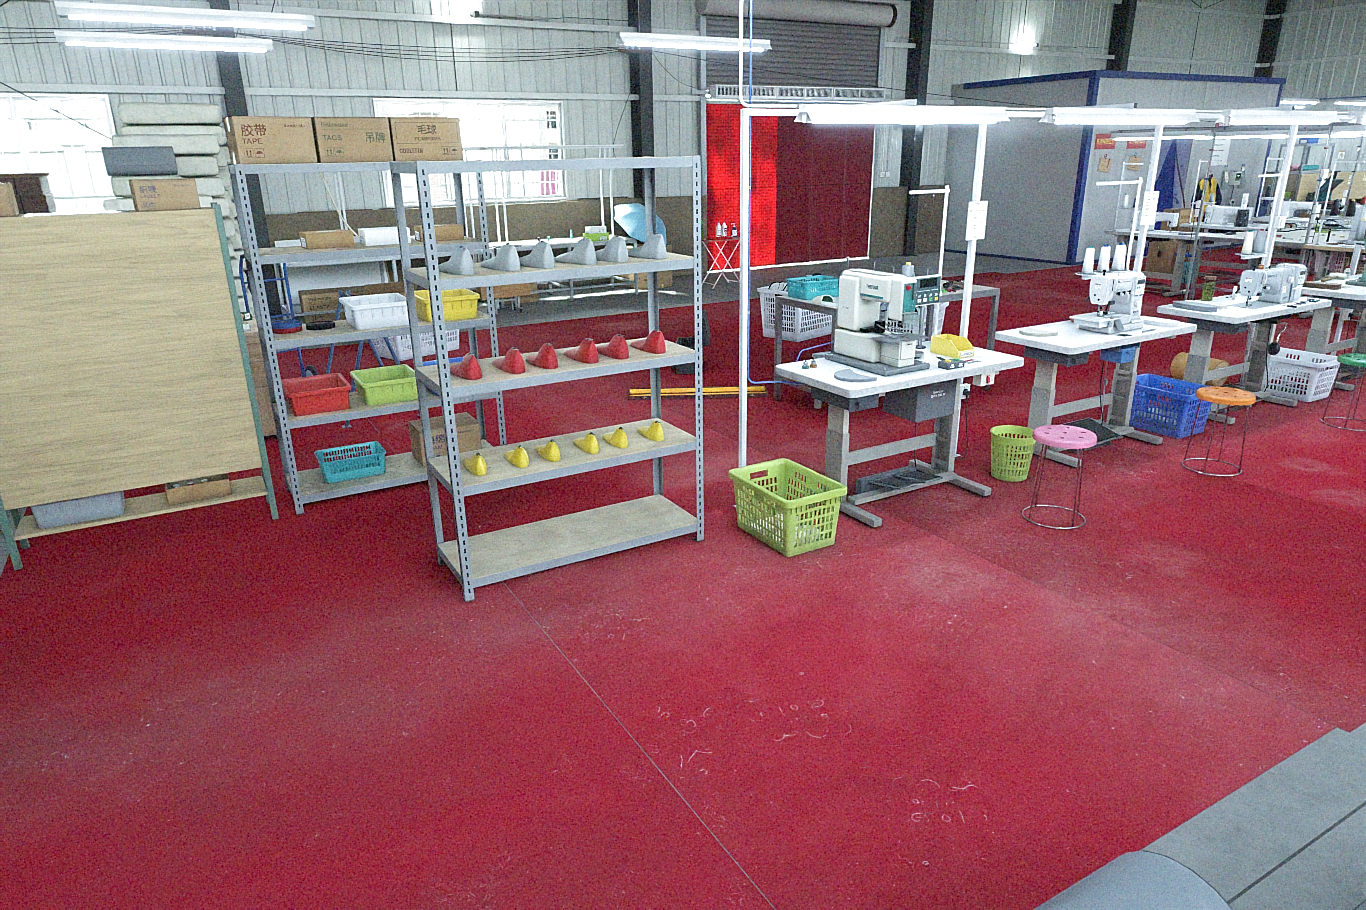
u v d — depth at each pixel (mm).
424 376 3651
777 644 3362
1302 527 4300
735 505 4693
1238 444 5506
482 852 2381
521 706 3012
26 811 2565
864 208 15132
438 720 2945
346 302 4707
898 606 3626
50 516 4164
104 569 4094
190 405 4283
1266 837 2384
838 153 14529
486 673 3209
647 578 3906
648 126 12507
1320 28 18567
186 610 3703
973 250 4983
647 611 3624
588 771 2687
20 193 8731
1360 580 3769
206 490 4488
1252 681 3075
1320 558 3975
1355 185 14982
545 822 2485
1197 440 5595
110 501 4266
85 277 3926
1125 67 17086
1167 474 5027
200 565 4116
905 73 14887
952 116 4124
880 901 2202
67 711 3032
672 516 4322
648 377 7447
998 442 4926
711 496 4829
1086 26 16708
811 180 14391
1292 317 9492
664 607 3653
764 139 13773
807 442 5700
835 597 3709
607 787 2618
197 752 2808
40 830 2490
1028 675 3134
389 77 10947
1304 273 6004
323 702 3055
